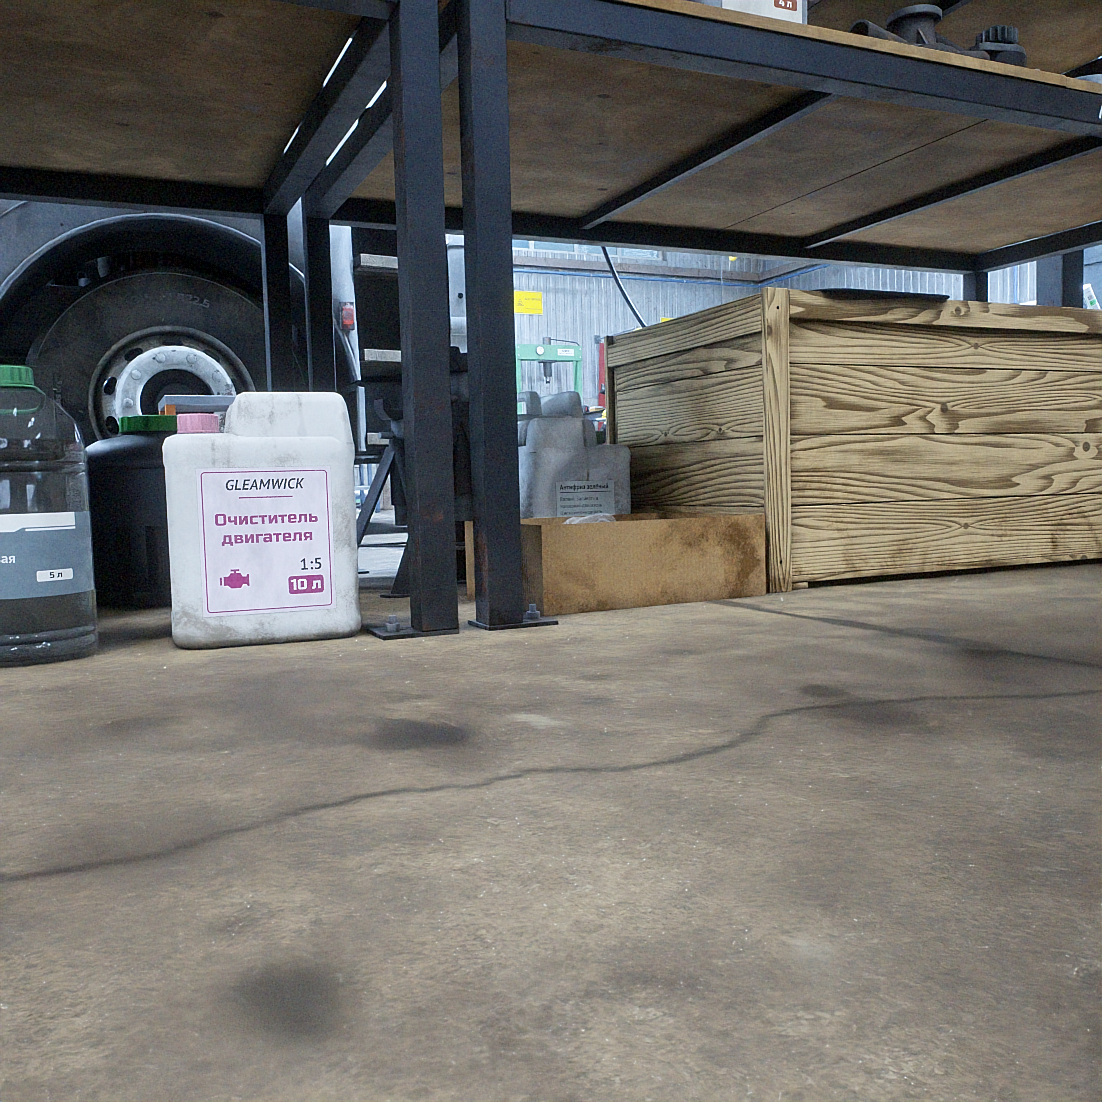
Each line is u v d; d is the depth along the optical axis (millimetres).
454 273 4106
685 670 1018
